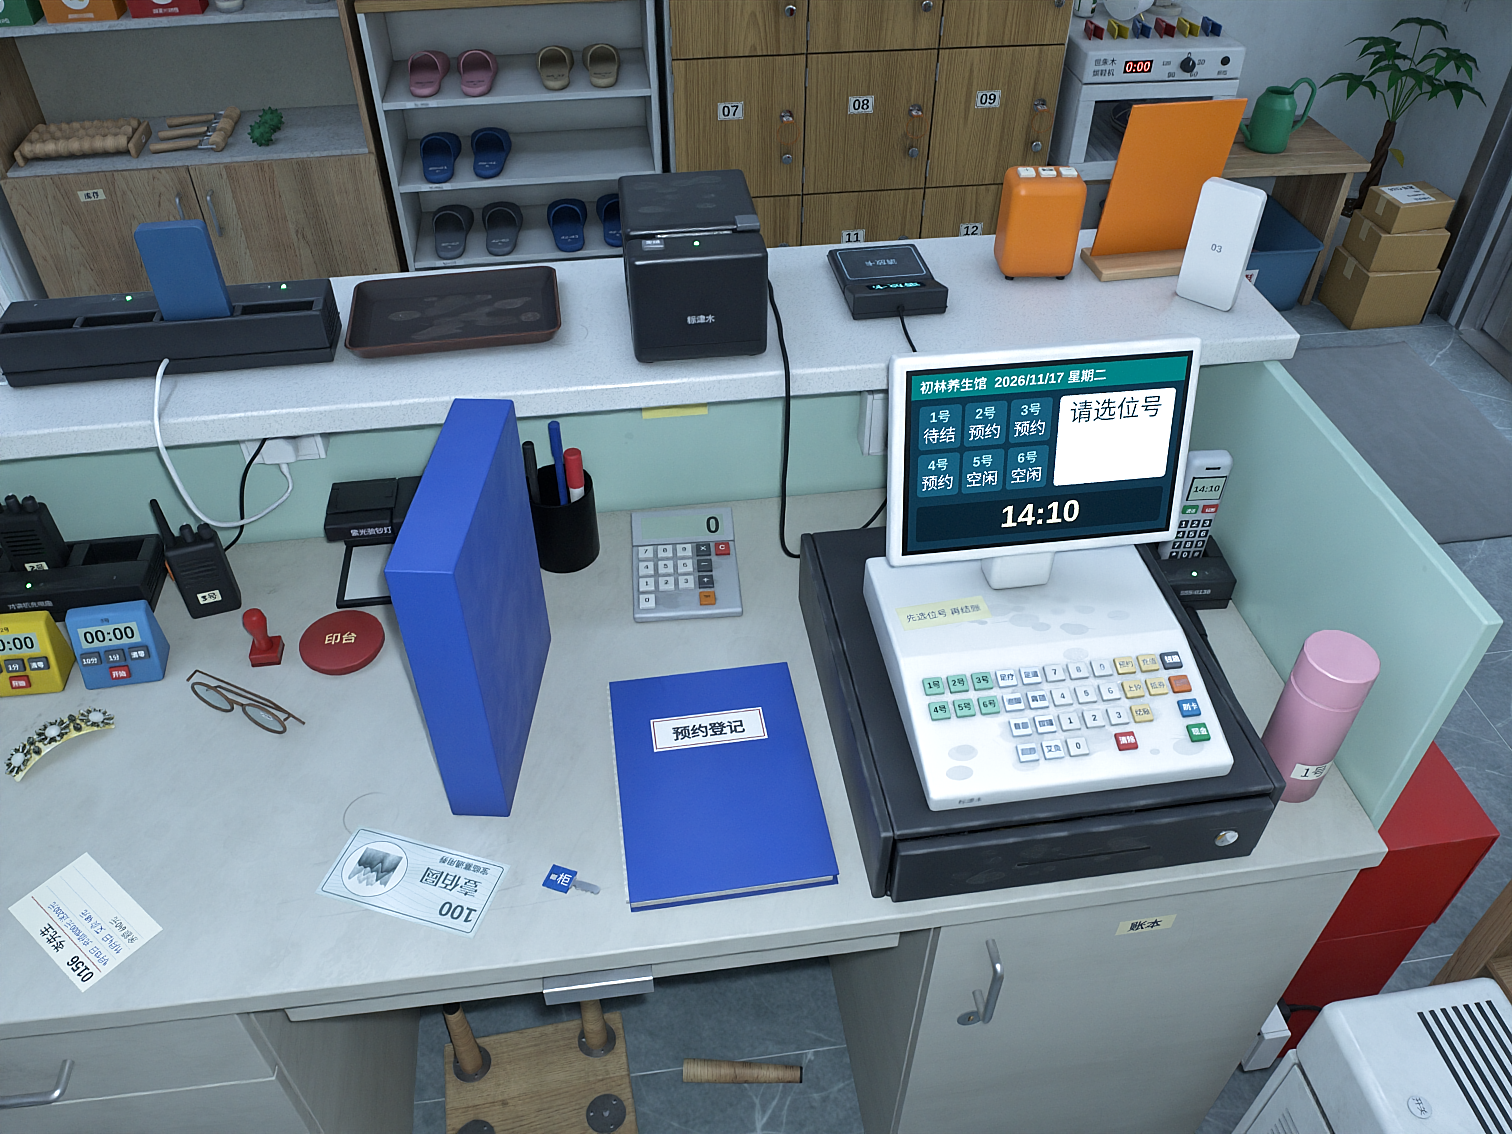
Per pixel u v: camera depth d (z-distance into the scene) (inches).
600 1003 69.02
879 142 110.97
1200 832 39.50
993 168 114.36
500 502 40.19
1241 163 119.28
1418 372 120.55
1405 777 41.39
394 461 52.56
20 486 50.56
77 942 38.90
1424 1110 42.88
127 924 39.44
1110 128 121.64
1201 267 47.64
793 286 49.39
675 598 50.88
